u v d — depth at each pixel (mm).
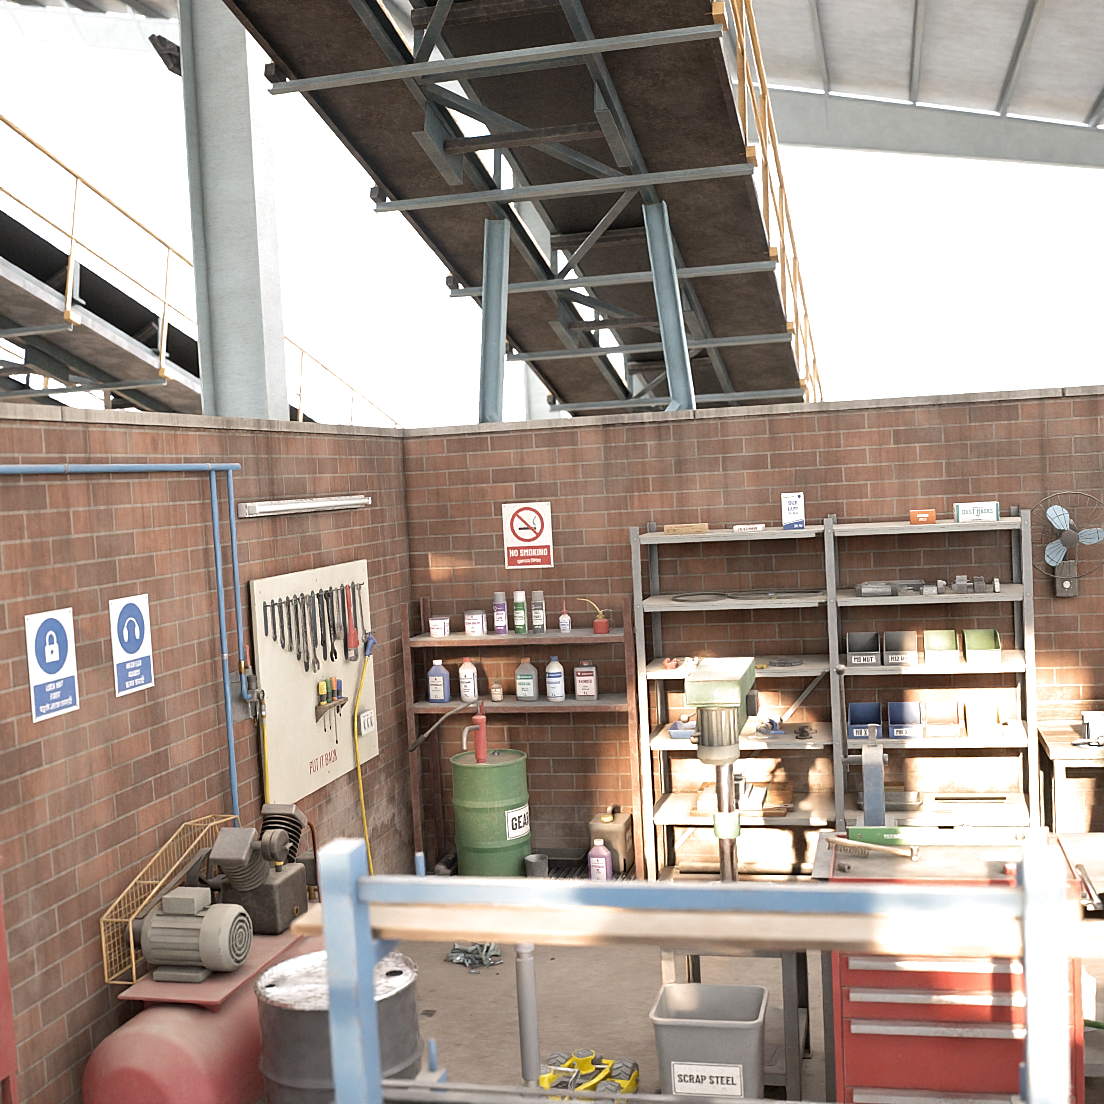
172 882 4481
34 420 4033
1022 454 6403
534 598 6774
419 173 7299
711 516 6774
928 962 3720
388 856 6708
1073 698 6423
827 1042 4348
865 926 2361
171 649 4759
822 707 6709
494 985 5714
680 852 6930
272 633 5391
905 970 3767
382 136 6893
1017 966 3661
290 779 5565
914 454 6521
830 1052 4347
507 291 7697
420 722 7217
